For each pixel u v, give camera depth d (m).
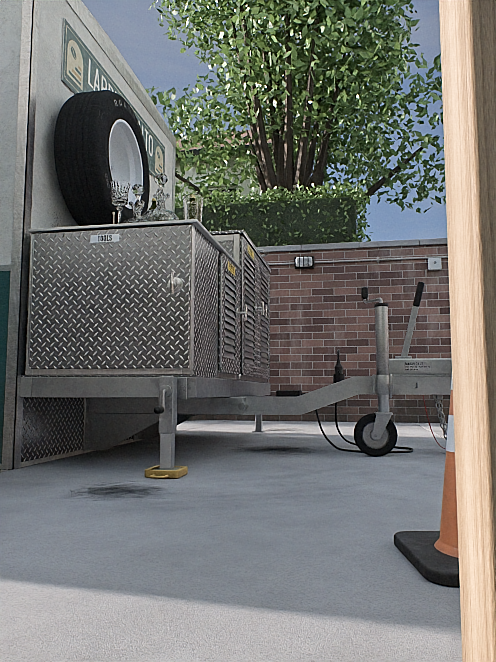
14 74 2.323
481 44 0.310
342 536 1.164
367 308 5.619
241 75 8.099
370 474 2.038
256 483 1.831
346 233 6.219
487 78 0.307
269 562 0.986
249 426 4.803
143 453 2.702
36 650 0.649
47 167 2.429
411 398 5.449
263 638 0.683
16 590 0.844
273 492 1.669
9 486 1.761
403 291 5.566
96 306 2.145
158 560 0.996
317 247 5.756
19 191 2.258
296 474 2.033
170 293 2.047
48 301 2.187
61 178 2.396
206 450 2.847
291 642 0.672
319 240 6.271
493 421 0.289
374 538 1.149
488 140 0.304
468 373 0.323
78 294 2.165
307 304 5.742
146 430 3.353
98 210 2.460
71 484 1.802
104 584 0.872
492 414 0.289
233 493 1.651
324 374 5.637
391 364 2.778
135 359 2.092
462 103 0.326
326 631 0.703
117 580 0.890
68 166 2.367
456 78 0.343
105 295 2.142
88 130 2.344
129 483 1.824
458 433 0.358
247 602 0.799
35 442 2.297
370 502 1.523
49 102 2.454
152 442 3.282
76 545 1.091
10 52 2.338
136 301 2.115
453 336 0.369
